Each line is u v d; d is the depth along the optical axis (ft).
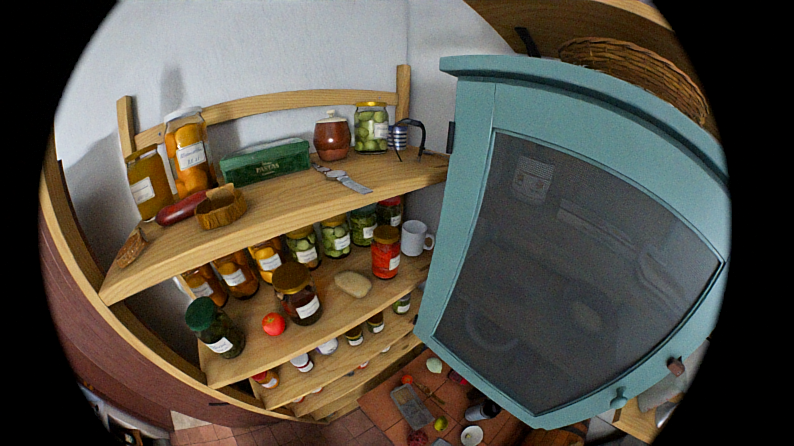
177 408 1.011
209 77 0.856
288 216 0.751
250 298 1.488
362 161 1.449
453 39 1.348
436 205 2.404
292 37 1.100
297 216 0.779
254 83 1.144
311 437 2.762
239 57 0.931
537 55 0.849
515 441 1.229
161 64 0.467
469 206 0.845
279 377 1.642
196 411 1.284
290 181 1.083
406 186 1.125
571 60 0.409
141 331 0.370
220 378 0.789
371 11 1.310
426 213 2.589
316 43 1.257
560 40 0.508
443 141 2.000
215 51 0.760
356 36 1.419
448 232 0.996
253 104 1.188
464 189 0.838
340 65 1.517
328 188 0.978
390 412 2.118
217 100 1.008
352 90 1.670
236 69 0.975
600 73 0.212
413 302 2.771
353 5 1.176
